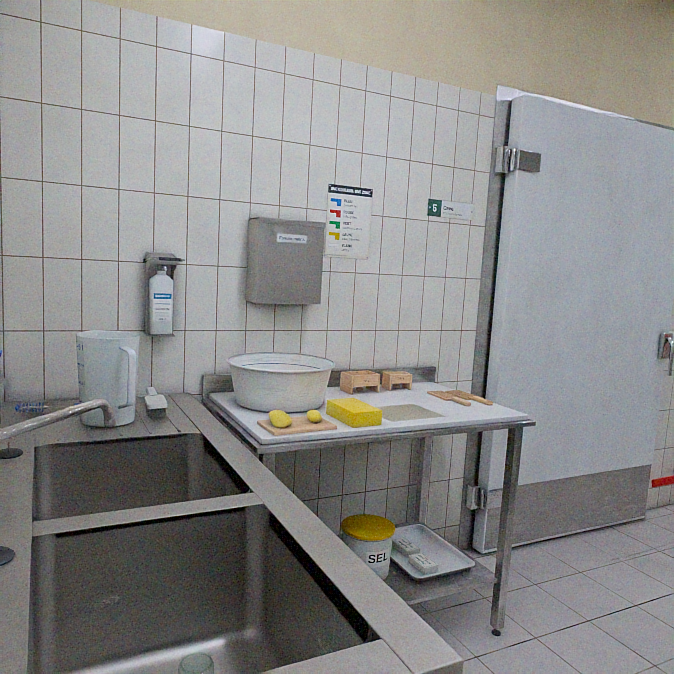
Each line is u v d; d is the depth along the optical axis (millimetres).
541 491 3084
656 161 3130
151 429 1769
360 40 2380
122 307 2110
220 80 2154
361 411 1905
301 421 1891
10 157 1893
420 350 2728
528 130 2713
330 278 2468
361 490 2688
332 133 2381
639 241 3157
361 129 2437
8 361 1971
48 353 2023
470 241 2771
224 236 2241
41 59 1894
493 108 2724
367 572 1004
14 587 902
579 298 3013
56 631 1108
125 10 1983
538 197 2796
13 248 1932
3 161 1886
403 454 2767
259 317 2350
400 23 2450
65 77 1931
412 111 2533
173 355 2217
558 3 2810
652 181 3137
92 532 1113
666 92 3234
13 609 847
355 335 2560
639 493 3460
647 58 3131
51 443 1591
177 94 2094
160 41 2045
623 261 3123
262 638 1260
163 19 2040
